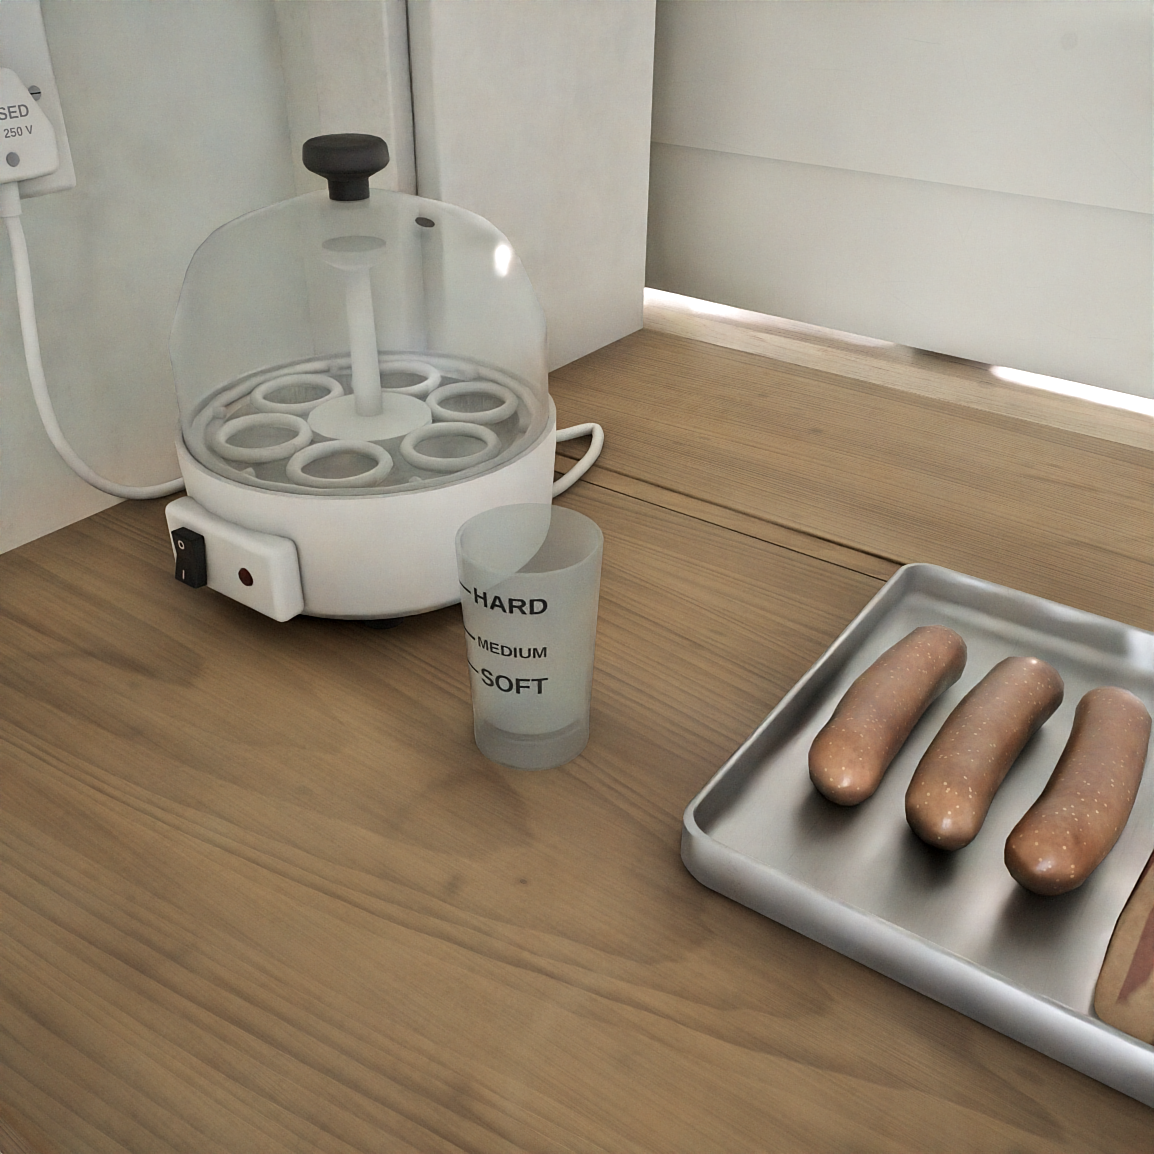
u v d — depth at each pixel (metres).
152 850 0.361
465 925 0.336
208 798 0.382
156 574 0.507
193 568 0.452
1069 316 0.687
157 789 0.386
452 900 0.344
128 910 0.339
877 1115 0.284
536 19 0.606
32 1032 0.302
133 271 0.589
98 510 0.617
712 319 0.818
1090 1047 0.285
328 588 0.447
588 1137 0.279
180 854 0.360
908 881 0.349
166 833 0.368
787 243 0.778
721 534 0.543
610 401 0.680
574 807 0.380
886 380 0.718
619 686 0.438
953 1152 0.276
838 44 0.692
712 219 0.804
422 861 0.358
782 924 0.337
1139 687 0.436
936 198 0.705
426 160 0.585
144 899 0.343
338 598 0.449
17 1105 0.284
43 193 0.502
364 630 0.470
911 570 0.477
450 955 0.327
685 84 0.763
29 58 0.477
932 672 0.407
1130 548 0.532
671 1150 0.276
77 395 0.585
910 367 0.739
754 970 0.323
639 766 0.398
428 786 0.388
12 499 0.573
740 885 0.336
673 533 0.544
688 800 0.384
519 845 0.365
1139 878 0.342
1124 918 0.328
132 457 0.624
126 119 0.559
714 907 0.343
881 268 0.745
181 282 0.615
